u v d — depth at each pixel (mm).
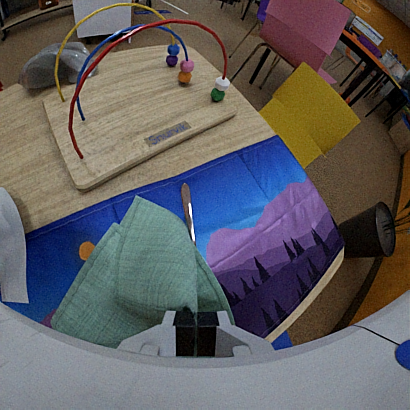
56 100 239
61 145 208
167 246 145
